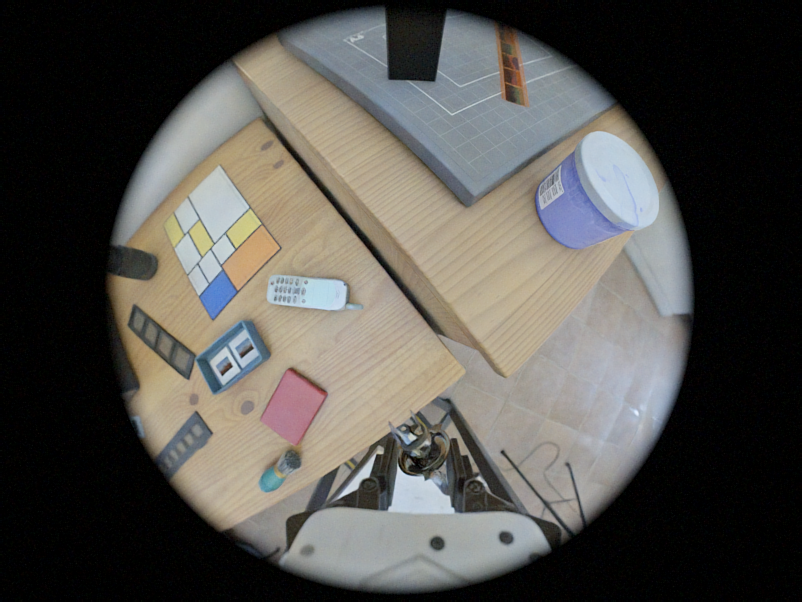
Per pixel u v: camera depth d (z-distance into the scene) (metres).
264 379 0.318
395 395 0.320
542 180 0.203
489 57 0.192
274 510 0.950
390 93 0.181
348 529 0.062
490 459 0.525
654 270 1.000
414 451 0.126
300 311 0.329
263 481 0.269
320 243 0.340
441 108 0.180
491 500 0.088
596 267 0.199
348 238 0.341
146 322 0.320
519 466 0.999
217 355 0.312
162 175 0.311
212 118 0.303
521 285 0.195
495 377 1.046
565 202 0.160
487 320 0.192
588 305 1.088
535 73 0.191
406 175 0.204
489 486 0.431
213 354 0.317
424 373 0.324
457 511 0.096
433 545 0.055
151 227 0.340
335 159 0.205
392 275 0.420
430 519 0.066
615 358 1.060
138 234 0.339
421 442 0.128
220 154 0.356
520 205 0.203
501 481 0.417
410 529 0.062
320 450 0.309
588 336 1.071
